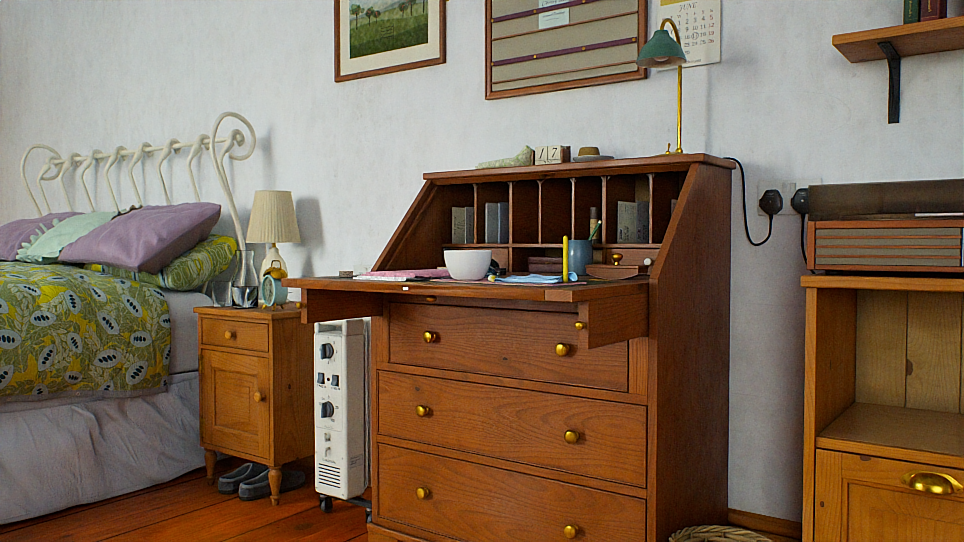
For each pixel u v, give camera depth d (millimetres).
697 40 1922
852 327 1666
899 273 1464
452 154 2407
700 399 1716
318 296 1776
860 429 1446
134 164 3190
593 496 1608
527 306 1689
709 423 1768
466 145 2373
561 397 1647
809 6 1770
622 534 1570
